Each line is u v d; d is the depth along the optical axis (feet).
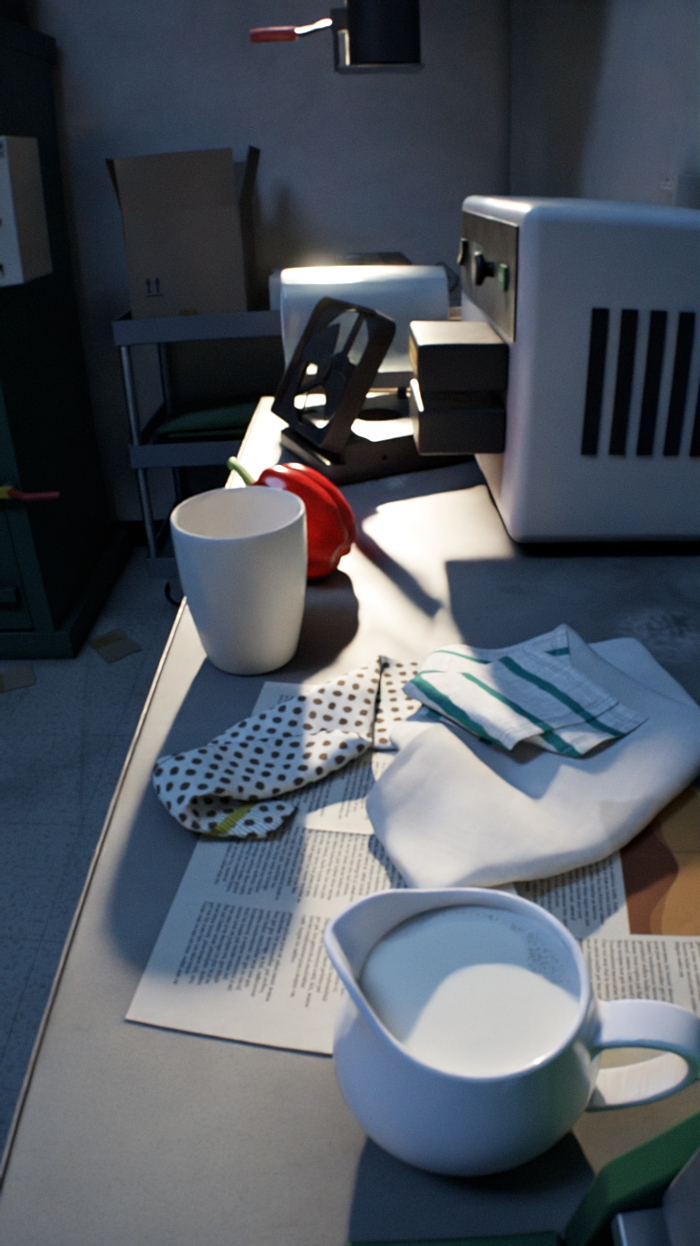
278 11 6.279
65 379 7.182
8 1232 0.688
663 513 1.965
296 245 7.450
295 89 6.670
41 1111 0.827
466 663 1.567
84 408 7.738
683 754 1.262
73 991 0.985
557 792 1.232
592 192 4.558
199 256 6.269
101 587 7.897
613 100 3.943
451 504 2.382
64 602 7.193
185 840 1.237
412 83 6.630
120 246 7.431
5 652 7.057
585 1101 0.702
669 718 1.330
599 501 1.952
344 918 0.759
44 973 4.190
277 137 6.907
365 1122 0.712
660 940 1.022
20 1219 0.703
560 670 1.488
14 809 5.388
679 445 1.870
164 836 1.244
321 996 0.980
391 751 1.411
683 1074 0.692
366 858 1.192
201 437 7.244
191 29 6.352
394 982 0.750
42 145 6.239
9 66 5.375
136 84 6.611
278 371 8.112
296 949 1.048
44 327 6.611
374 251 7.476
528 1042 0.683
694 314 1.700
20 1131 0.801
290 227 7.359
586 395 1.810
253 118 6.811
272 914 1.102
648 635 1.714
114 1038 0.924
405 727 1.397
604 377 1.790
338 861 1.189
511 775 1.286
